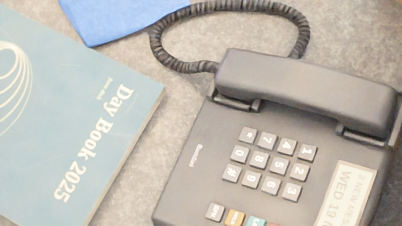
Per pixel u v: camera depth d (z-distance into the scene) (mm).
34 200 694
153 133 738
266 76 675
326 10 790
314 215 638
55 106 731
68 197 695
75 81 741
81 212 689
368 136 658
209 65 717
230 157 684
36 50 755
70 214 688
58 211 690
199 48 774
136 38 779
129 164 726
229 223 653
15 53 754
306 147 667
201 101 751
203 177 687
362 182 638
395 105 647
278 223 644
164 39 778
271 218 648
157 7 778
